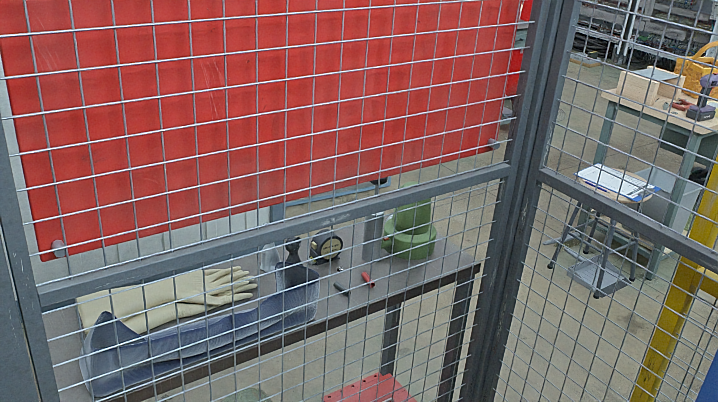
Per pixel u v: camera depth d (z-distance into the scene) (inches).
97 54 33.04
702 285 47.02
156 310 50.03
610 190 113.49
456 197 152.16
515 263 59.03
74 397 42.82
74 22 31.76
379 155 47.48
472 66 47.64
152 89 35.51
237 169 40.91
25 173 33.50
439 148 50.88
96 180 35.87
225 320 44.80
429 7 44.27
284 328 50.33
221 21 36.13
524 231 57.22
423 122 48.64
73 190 35.35
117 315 48.72
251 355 48.65
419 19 44.22
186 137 37.93
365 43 42.47
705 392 28.73
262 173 42.15
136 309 49.60
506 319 61.78
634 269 123.95
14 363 35.42
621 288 122.68
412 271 58.88
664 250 124.09
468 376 65.92
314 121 42.78
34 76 31.75
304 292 48.13
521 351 104.69
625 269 128.81
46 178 34.22
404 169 49.62
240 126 39.71
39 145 33.29
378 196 47.99
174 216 39.72
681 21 261.67
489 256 59.34
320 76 41.54
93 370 41.14
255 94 39.36
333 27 40.53
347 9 39.15
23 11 30.26
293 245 54.29
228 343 45.86
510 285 60.21
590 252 133.81
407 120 47.60
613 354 105.44
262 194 42.87
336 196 147.55
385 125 46.56
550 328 110.49
